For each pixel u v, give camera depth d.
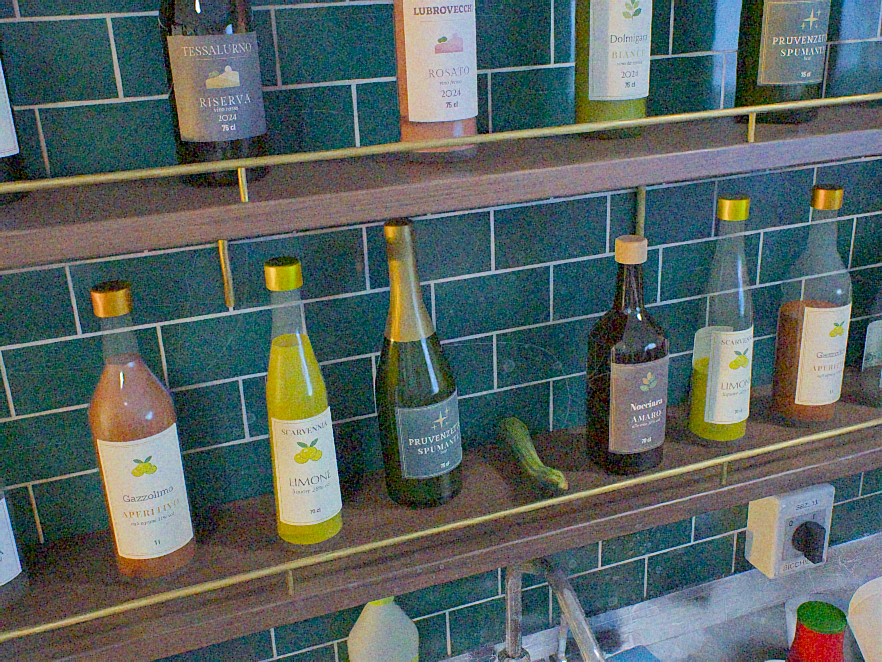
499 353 1.112
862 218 1.245
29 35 0.830
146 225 0.719
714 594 1.369
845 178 1.212
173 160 0.908
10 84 0.837
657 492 1.028
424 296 1.052
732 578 1.371
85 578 0.921
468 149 0.925
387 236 0.932
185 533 0.906
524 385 1.139
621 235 1.119
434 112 0.838
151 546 0.884
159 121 0.892
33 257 0.697
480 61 0.985
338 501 0.950
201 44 0.757
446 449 0.993
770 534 1.303
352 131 0.961
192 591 0.844
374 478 1.080
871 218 1.250
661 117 0.857
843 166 1.205
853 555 1.451
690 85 1.085
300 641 1.145
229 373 0.999
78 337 0.930
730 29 1.080
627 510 0.996
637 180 0.862
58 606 0.881
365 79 0.948
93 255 0.712
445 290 1.059
